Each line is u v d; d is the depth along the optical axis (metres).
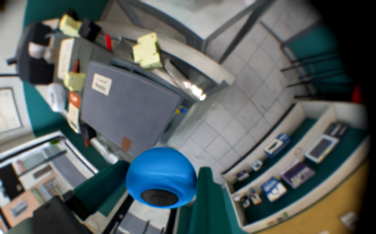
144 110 0.225
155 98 0.203
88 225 0.717
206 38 0.119
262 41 0.351
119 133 0.283
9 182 0.387
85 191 0.060
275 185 0.491
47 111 0.961
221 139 1.038
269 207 0.499
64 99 0.337
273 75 0.471
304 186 0.281
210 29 0.103
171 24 0.137
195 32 0.117
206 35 0.114
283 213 0.303
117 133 0.285
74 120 0.378
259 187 0.653
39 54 0.163
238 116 0.846
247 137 0.897
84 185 0.065
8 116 0.422
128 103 0.228
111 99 0.237
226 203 1.027
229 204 0.973
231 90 0.756
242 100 0.753
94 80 0.222
